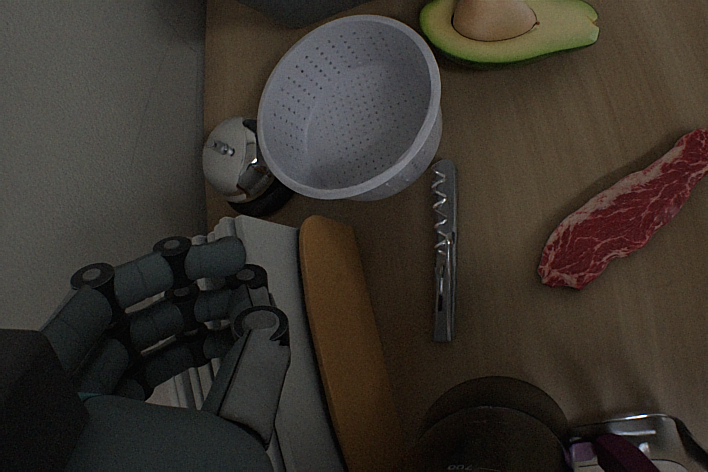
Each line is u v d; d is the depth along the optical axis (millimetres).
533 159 231
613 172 207
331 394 184
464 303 242
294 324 189
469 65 226
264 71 338
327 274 221
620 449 161
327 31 247
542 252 218
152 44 328
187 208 345
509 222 235
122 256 270
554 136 226
